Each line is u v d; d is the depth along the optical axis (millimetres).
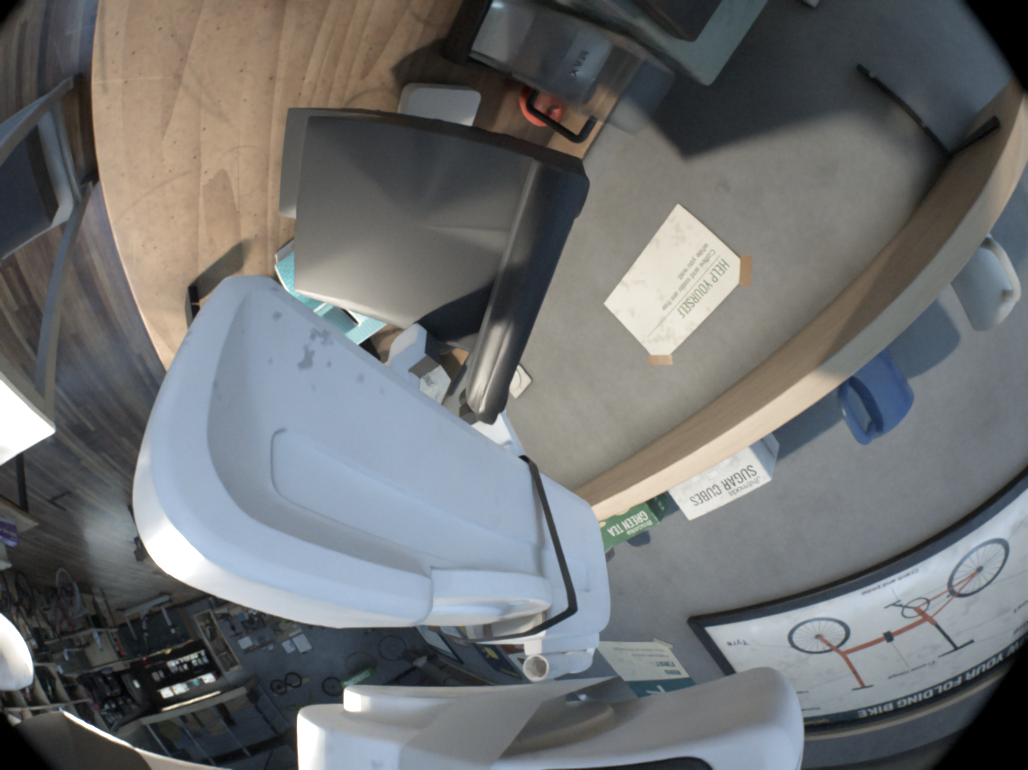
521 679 1474
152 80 149
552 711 63
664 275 477
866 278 232
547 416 753
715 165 368
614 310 559
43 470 956
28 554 991
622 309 547
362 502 80
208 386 54
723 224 391
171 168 231
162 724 2450
